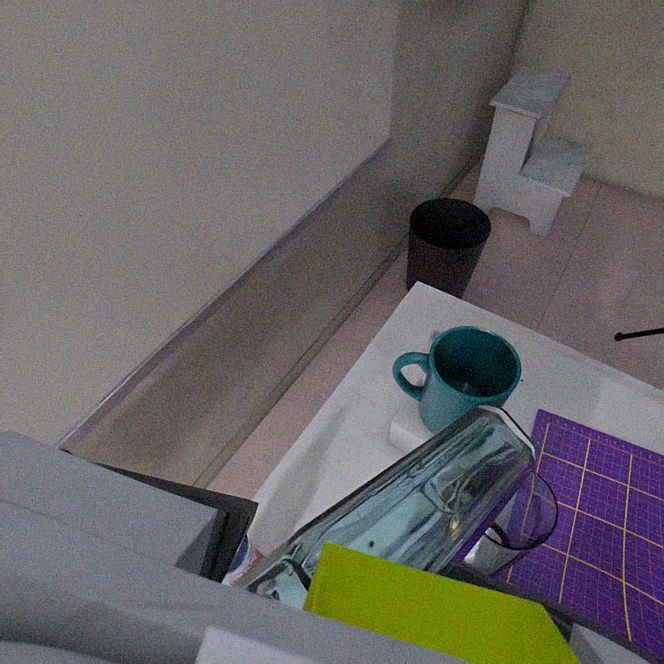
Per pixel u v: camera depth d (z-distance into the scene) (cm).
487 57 164.6
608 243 178.5
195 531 6.6
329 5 60.3
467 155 198.8
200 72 48.0
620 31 167.3
